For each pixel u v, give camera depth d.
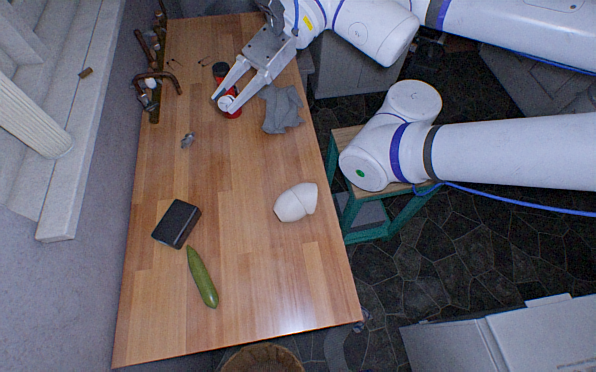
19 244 0.433
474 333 0.826
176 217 0.721
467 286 1.529
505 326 0.780
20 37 0.571
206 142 0.894
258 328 0.641
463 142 0.571
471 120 2.106
